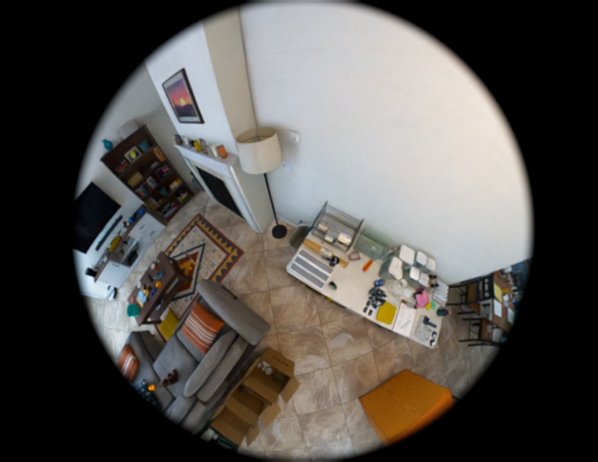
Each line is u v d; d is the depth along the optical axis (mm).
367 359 1324
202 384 616
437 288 1088
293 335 1512
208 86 591
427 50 204
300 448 639
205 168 1485
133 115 958
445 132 413
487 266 641
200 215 2389
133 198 1578
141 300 1115
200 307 1155
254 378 1004
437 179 606
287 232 2256
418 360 1216
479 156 356
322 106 686
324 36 342
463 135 359
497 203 394
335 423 860
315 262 1186
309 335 1516
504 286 948
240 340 979
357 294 1125
